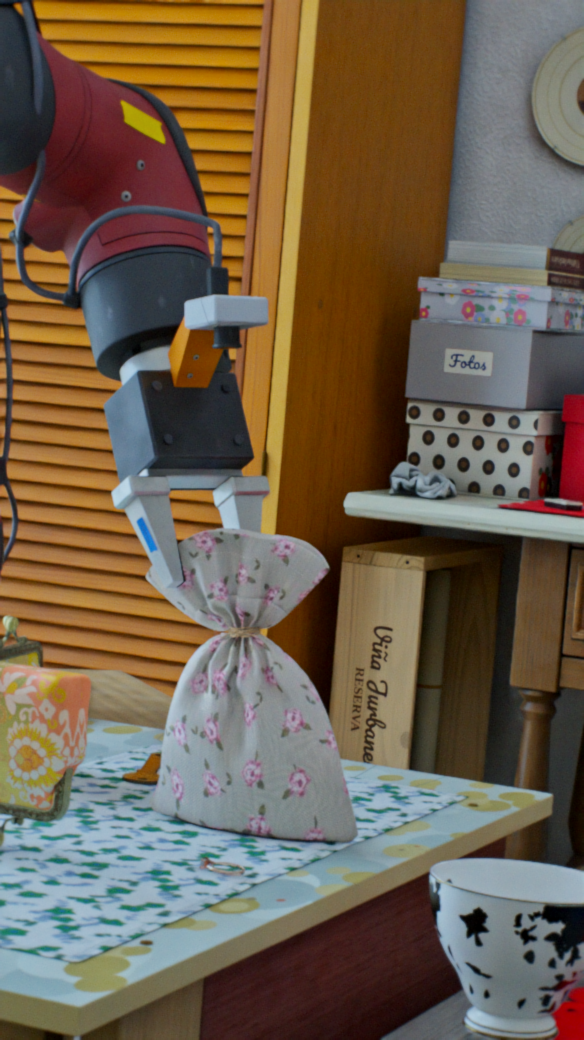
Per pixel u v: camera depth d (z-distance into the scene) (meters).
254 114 2.673
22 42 1.399
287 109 2.644
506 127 3.005
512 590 3.029
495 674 3.043
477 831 1.514
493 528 2.615
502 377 2.759
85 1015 1.077
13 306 2.807
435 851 1.451
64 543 2.786
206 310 1.404
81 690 1.330
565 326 2.816
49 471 2.796
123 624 2.763
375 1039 1.441
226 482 1.464
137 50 2.726
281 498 2.679
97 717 1.950
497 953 1.135
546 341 2.782
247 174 2.682
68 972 1.123
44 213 1.478
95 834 1.405
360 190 2.779
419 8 2.874
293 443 2.691
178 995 1.196
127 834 1.412
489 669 2.946
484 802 1.596
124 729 1.753
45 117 1.398
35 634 2.809
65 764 1.324
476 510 2.624
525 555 2.662
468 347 2.776
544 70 2.964
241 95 2.677
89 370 2.772
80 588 2.791
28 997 1.083
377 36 2.774
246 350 2.677
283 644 2.726
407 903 1.464
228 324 1.406
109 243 1.468
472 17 3.017
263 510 2.677
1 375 2.810
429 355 2.797
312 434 2.734
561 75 2.962
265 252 2.662
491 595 2.941
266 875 1.339
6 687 1.332
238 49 2.678
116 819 1.450
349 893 1.337
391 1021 1.461
